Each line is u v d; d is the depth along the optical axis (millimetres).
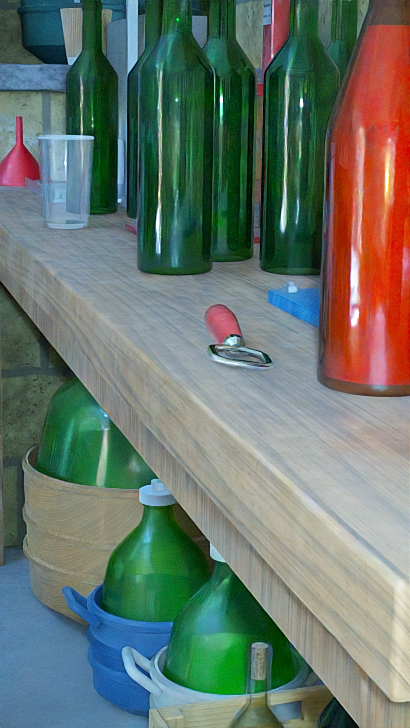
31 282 1425
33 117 2503
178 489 956
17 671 2099
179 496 954
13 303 2565
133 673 1697
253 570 781
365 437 685
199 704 1543
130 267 1320
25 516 2280
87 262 1353
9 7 3106
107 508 2139
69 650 2182
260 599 769
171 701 1694
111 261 1364
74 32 2575
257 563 773
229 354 876
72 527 2170
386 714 549
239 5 2759
